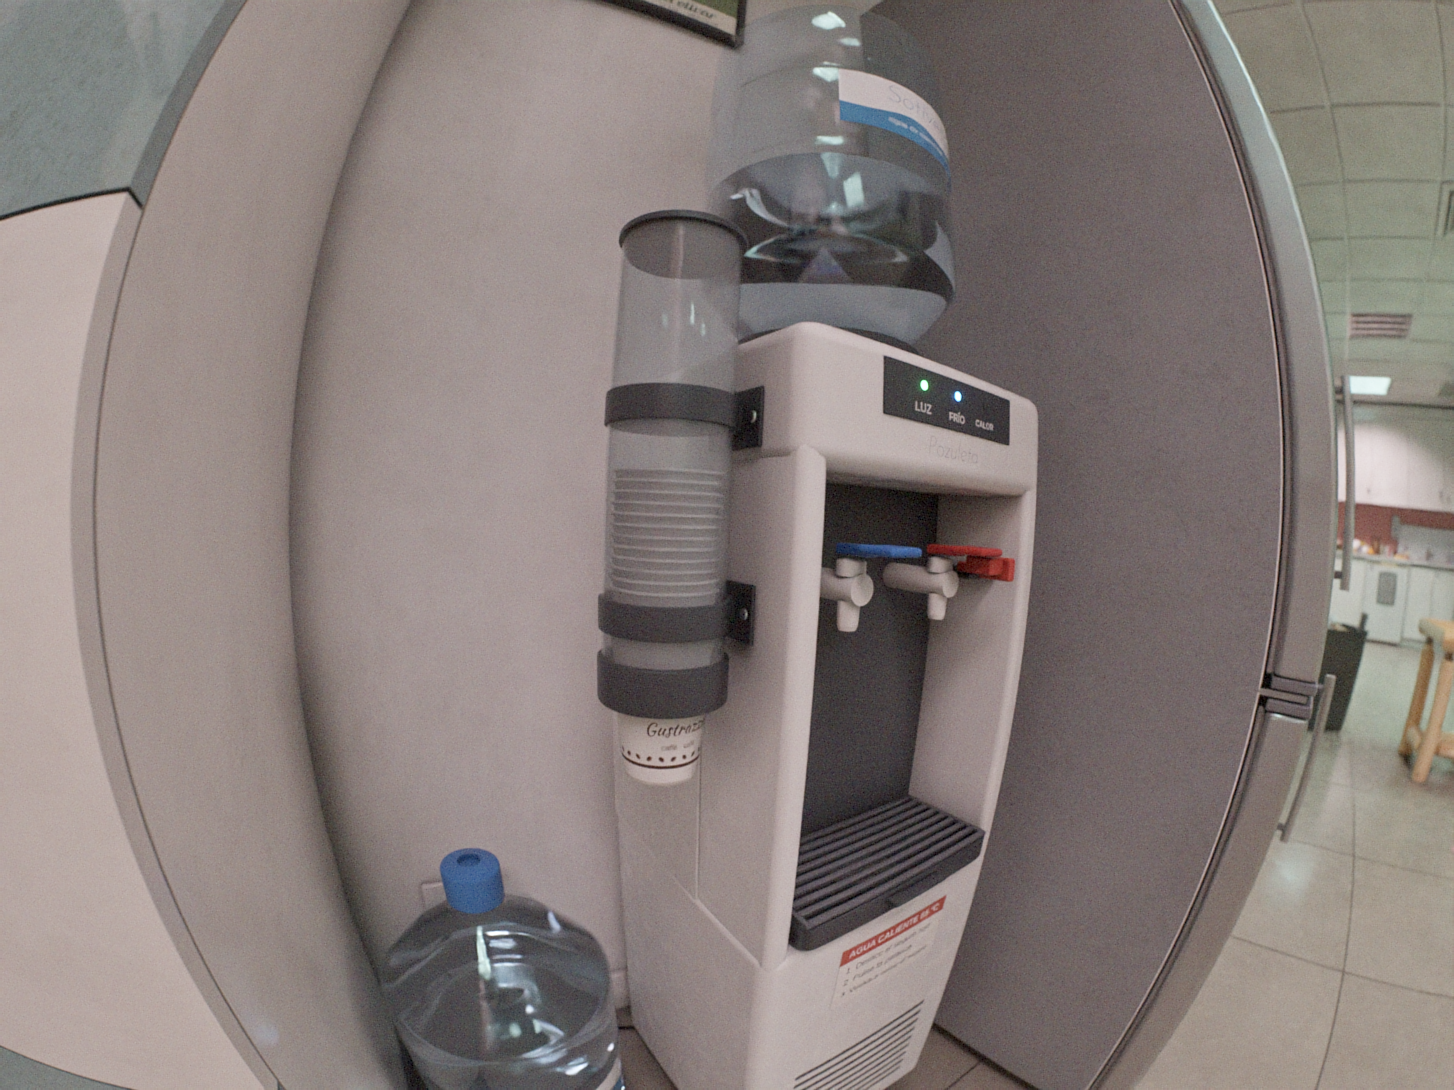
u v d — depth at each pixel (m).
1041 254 0.565
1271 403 0.365
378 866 0.557
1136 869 0.470
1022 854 0.601
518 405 0.619
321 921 0.366
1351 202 1.158
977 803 0.539
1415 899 0.496
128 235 0.099
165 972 0.107
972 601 0.555
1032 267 0.579
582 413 0.663
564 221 0.613
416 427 0.557
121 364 0.120
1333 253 1.603
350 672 0.538
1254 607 0.392
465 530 0.601
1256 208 0.336
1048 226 0.549
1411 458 2.919
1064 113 0.491
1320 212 1.369
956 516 0.571
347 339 0.497
